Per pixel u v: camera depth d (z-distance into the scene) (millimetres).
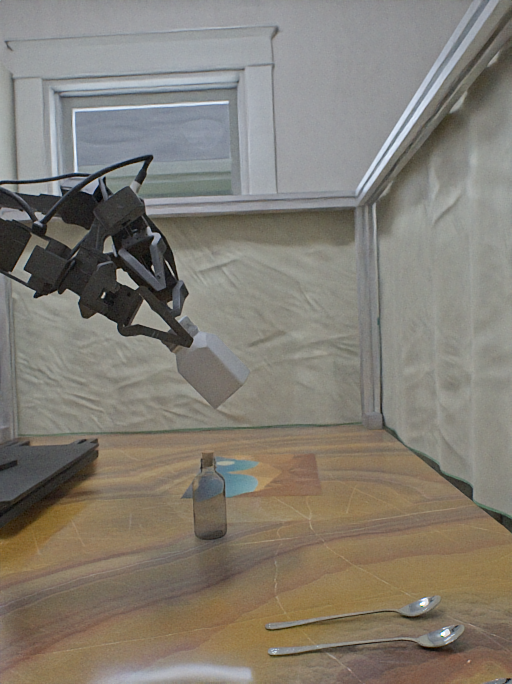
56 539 713
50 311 1513
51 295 1514
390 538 672
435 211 944
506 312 705
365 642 441
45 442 1407
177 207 1459
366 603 515
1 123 2218
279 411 1512
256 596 537
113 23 2328
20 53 2321
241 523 746
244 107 2313
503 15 583
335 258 1501
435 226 946
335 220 1502
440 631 452
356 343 1502
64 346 1517
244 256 1495
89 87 2370
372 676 406
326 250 1499
